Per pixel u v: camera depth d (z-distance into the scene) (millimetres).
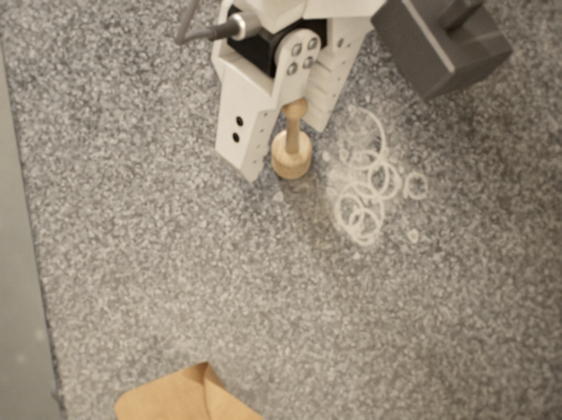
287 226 836
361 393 815
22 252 1754
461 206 837
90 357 821
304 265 831
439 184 840
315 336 822
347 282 828
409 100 851
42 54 860
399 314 824
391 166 842
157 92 854
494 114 848
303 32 697
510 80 852
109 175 844
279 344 821
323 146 845
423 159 843
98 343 823
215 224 837
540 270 828
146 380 818
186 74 856
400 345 820
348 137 846
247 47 709
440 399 813
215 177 843
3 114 1791
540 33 858
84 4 866
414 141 845
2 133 1786
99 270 832
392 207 837
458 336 821
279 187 841
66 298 829
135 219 838
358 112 850
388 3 650
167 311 826
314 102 770
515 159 842
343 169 842
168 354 821
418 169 842
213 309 826
